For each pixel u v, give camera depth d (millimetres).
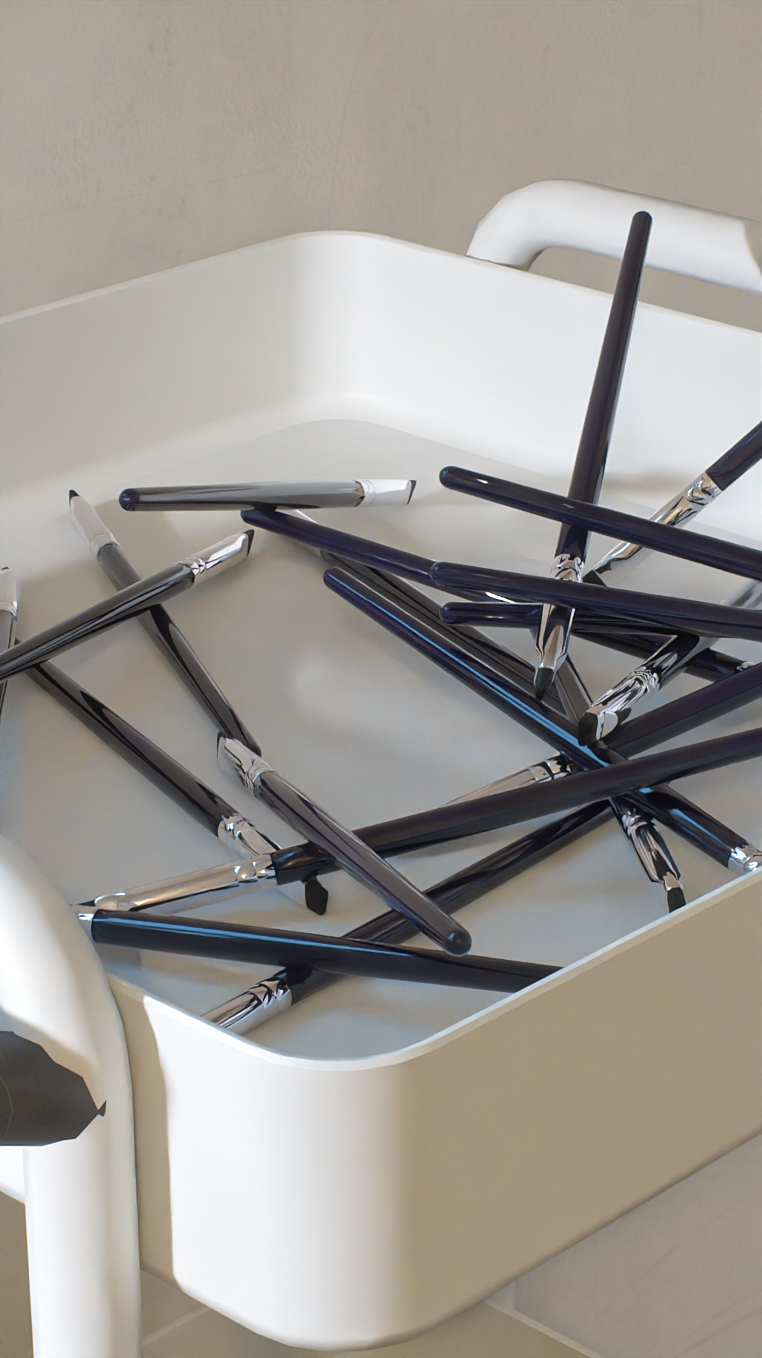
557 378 921
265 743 768
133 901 681
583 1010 564
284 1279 550
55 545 881
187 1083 551
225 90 1011
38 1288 565
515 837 723
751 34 1168
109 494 915
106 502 909
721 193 1180
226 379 949
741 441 833
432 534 886
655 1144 590
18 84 957
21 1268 1088
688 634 764
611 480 915
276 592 850
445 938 602
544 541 880
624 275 824
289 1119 538
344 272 961
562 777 695
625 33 1124
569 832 716
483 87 1085
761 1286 1386
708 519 892
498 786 719
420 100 1067
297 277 958
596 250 906
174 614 837
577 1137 573
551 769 721
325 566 866
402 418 964
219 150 1015
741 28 1163
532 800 692
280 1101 537
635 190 1149
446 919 608
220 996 660
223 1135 548
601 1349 1321
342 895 699
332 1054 639
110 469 925
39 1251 561
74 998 545
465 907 694
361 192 1061
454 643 813
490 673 734
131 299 916
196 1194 558
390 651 815
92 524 875
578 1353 1030
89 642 822
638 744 725
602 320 903
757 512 885
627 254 830
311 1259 547
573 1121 571
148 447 934
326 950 649
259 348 955
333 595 848
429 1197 548
